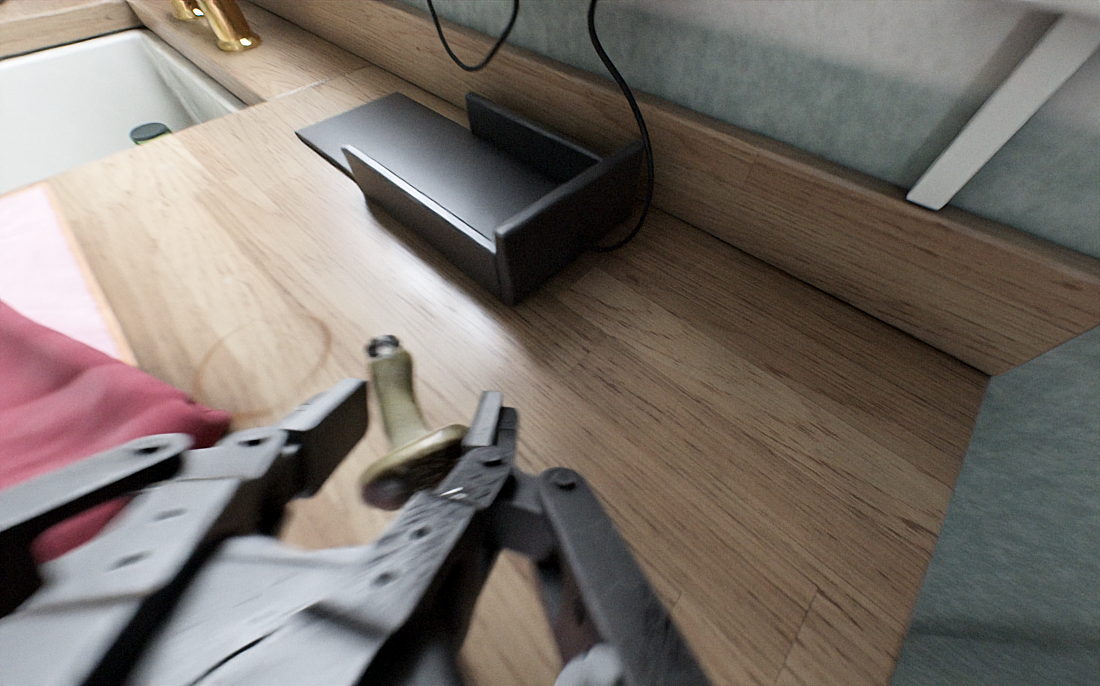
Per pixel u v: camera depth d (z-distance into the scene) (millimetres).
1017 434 243
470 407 210
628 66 272
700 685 51
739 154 238
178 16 571
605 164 238
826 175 214
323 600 51
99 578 51
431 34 368
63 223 302
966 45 164
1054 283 176
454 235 241
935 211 194
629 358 227
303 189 327
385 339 135
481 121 346
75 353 208
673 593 160
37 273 270
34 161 664
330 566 63
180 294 259
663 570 165
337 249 283
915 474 187
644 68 265
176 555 55
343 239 290
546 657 149
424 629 55
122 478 76
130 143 734
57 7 616
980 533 304
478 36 337
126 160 355
